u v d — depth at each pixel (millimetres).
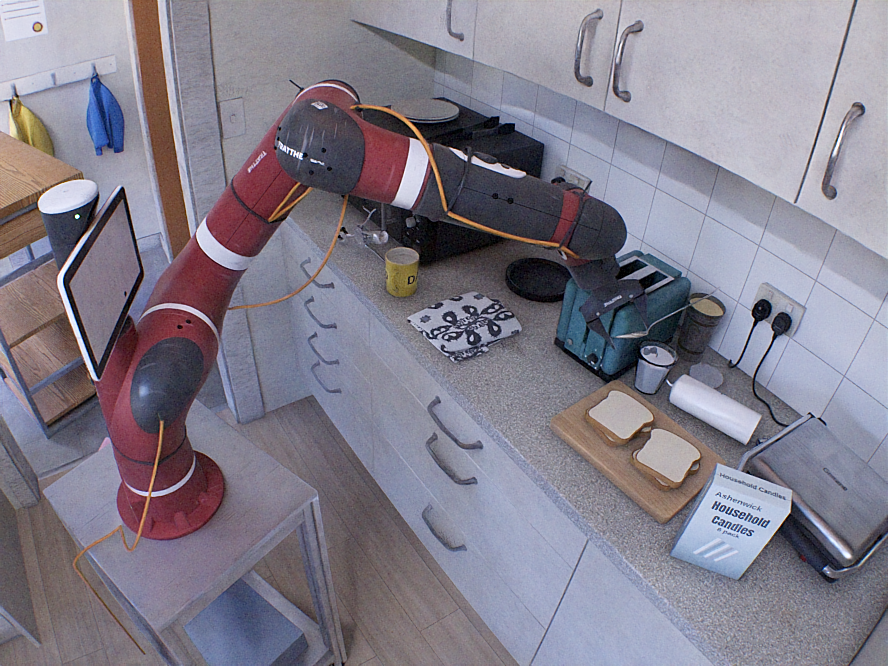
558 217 768
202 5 1397
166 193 2903
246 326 2081
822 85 687
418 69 1919
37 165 1923
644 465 1040
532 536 1214
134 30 2357
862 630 808
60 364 2150
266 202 879
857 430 1103
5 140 2159
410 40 1838
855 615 832
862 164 679
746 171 844
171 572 920
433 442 1475
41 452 2107
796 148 758
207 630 1415
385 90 1896
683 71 871
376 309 1451
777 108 760
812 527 886
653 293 1227
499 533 1336
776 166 796
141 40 2394
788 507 784
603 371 1266
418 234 1556
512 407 1208
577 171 1583
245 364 2170
